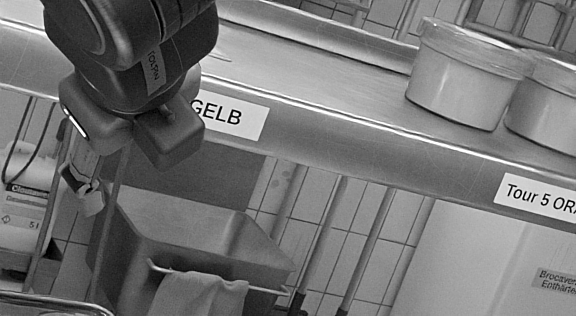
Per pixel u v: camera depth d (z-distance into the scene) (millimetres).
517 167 900
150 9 435
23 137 3476
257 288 3317
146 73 487
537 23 3965
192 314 3261
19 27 735
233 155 3695
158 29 443
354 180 3914
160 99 524
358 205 3953
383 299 4110
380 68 1102
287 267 3461
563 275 3711
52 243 3460
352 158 847
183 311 3241
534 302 3707
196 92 566
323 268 3982
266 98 809
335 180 3889
